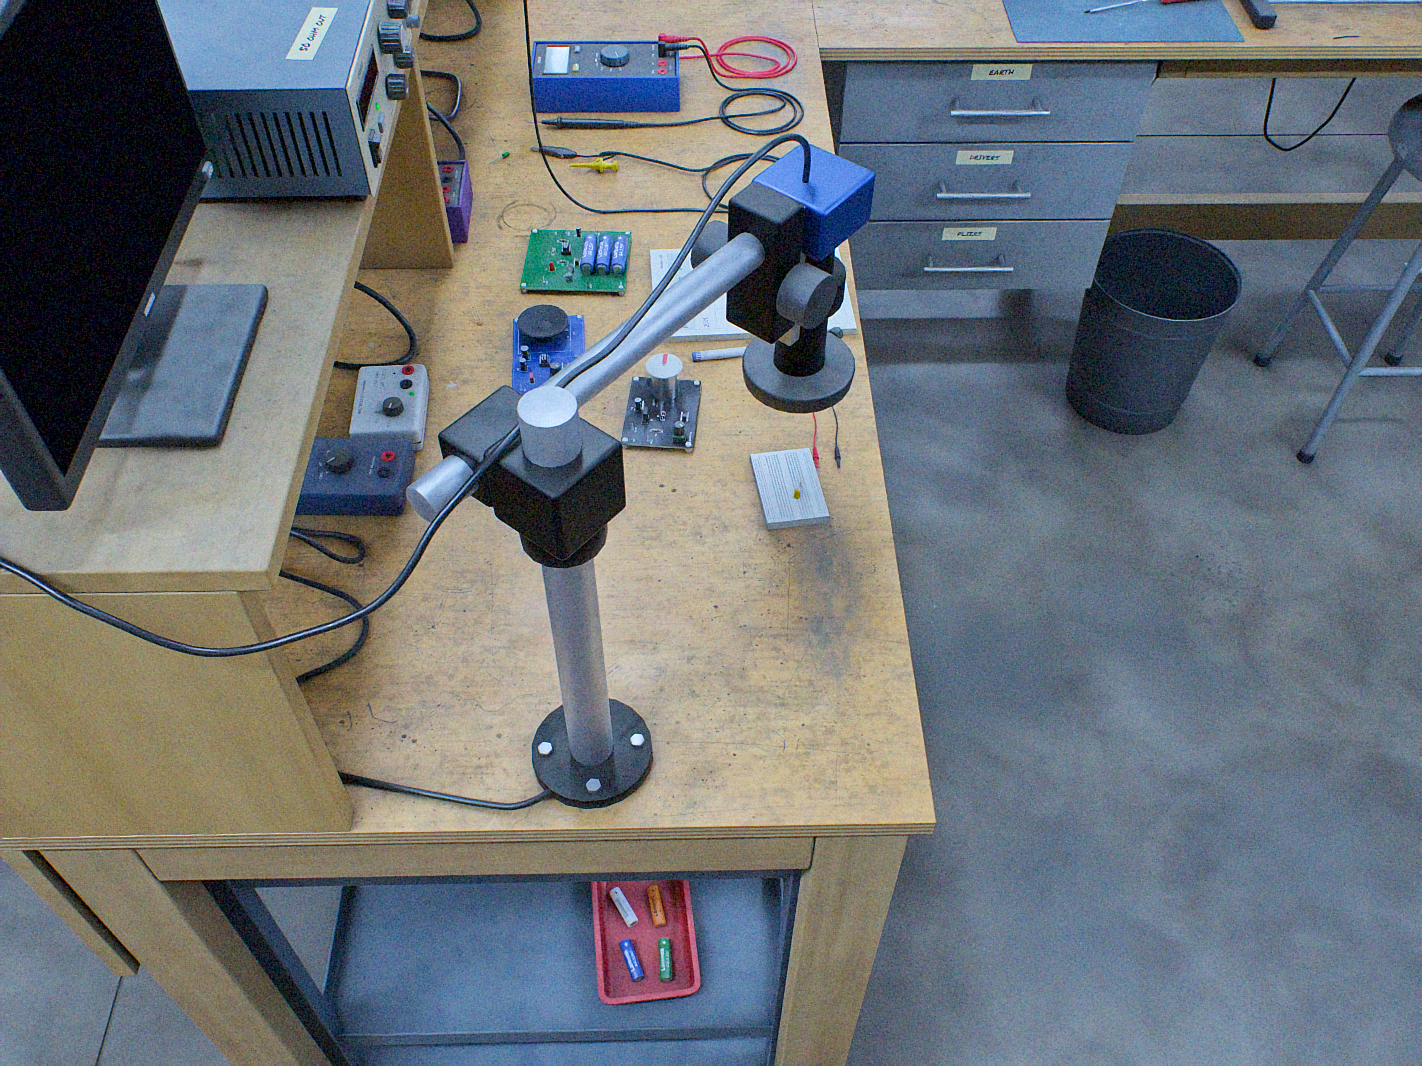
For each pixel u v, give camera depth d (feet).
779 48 5.250
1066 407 7.917
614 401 3.848
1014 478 7.512
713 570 3.418
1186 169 9.658
